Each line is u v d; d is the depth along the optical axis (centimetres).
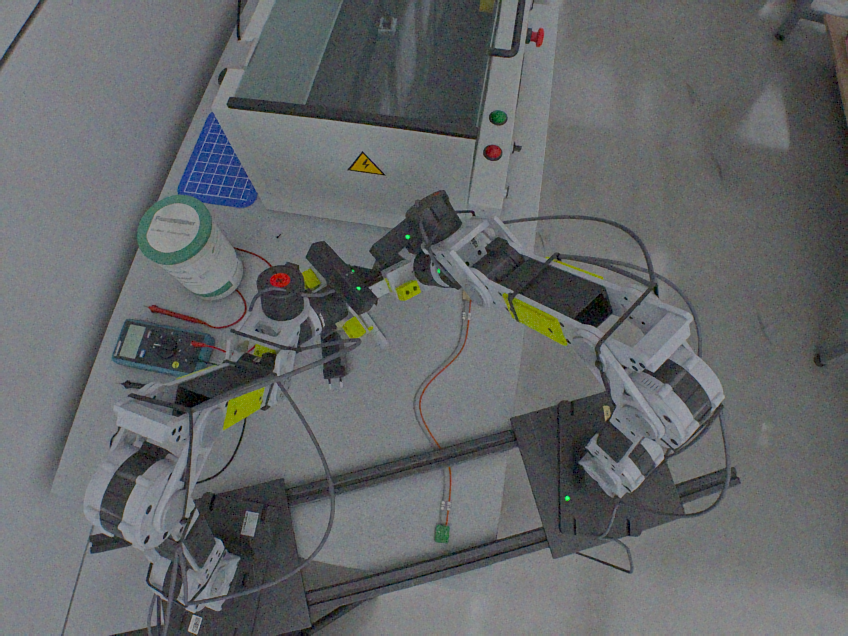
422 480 85.2
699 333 63.2
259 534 78.2
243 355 68.6
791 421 173.1
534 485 81.3
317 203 96.9
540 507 80.1
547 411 85.2
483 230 66.5
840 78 201.6
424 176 82.4
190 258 79.7
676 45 232.7
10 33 64.9
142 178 102.5
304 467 86.1
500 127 92.8
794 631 150.2
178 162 107.4
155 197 108.3
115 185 94.7
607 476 66.7
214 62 120.9
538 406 176.6
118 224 97.7
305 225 101.7
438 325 94.3
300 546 81.9
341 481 82.4
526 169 105.5
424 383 90.8
